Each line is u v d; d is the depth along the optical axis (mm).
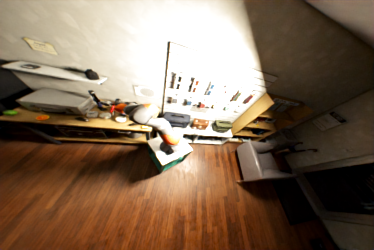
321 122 2229
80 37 924
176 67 1185
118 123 1327
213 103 1726
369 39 1015
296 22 950
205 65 1191
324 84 1595
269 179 1548
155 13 836
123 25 880
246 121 1897
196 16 868
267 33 1003
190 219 1433
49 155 1453
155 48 1036
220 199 1703
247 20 914
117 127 1287
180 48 1032
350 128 1859
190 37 983
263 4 840
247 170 1741
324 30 1018
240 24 932
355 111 1854
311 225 1844
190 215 1461
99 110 1372
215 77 1329
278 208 1875
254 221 1635
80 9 789
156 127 942
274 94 1691
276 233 1613
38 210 1125
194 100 1636
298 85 1572
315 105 2023
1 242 953
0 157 1305
